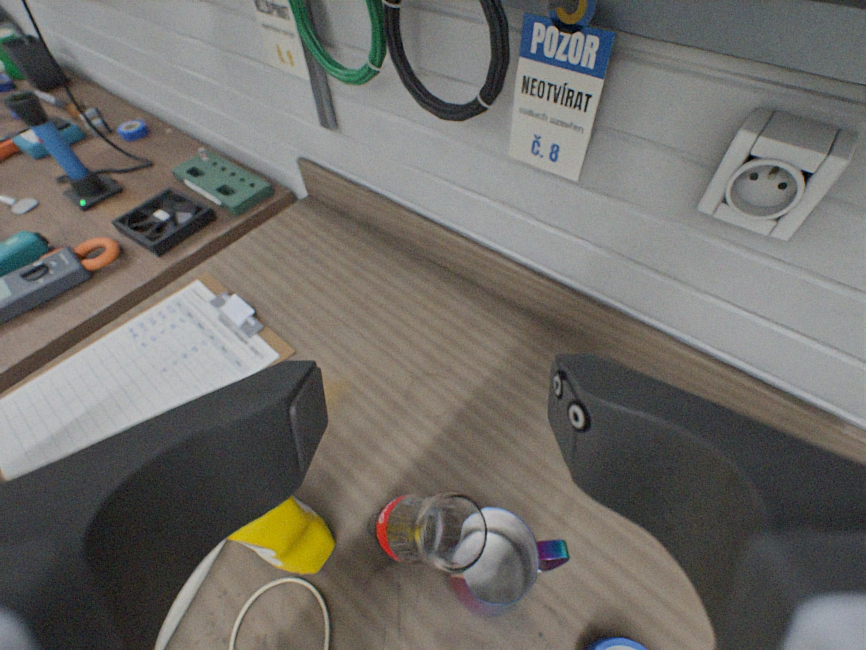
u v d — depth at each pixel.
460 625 0.388
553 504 0.448
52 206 0.815
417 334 0.585
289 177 0.818
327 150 0.682
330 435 0.501
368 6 0.404
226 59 0.694
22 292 0.638
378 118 0.563
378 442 0.494
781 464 0.057
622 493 0.078
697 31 0.288
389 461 0.480
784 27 0.261
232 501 0.078
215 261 0.683
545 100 0.367
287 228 0.727
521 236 0.539
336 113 0.609
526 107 0.382
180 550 0.069
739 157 0.301
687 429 0.066
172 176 0.864
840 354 0.390
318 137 0.674
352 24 0.490
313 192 0.761
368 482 0.467
